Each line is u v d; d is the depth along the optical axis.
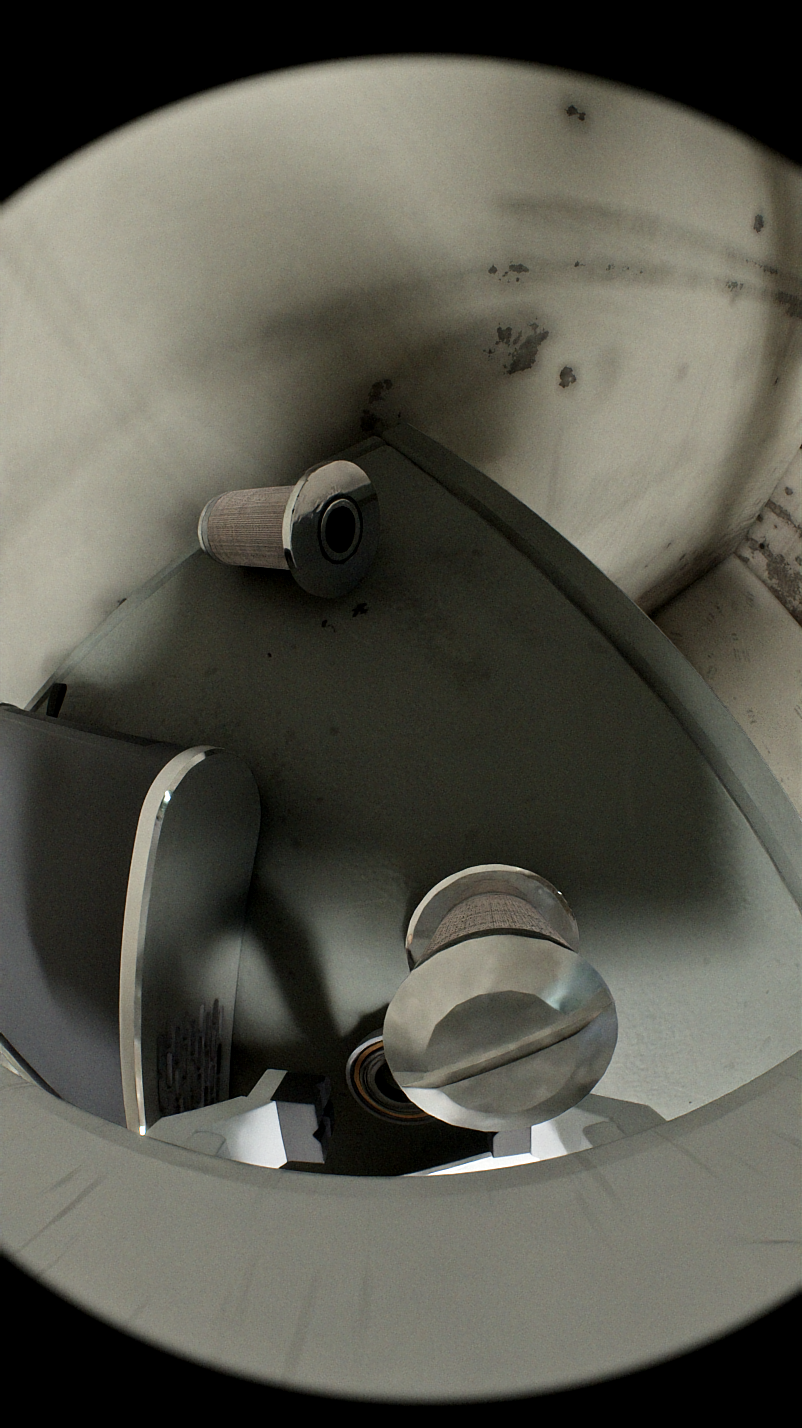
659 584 0.718
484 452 0.231
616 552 0.478
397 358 0.145
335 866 0.105
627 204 0.072
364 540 0.125
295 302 0.098
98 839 0.071
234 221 0.052
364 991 0.094
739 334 0.189
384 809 0.108
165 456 0.128
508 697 0.113
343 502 0.109
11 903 0.070
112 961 0.062
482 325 0.143
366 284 0.102
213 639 0.135
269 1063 0.089
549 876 0.097
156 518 0.149
